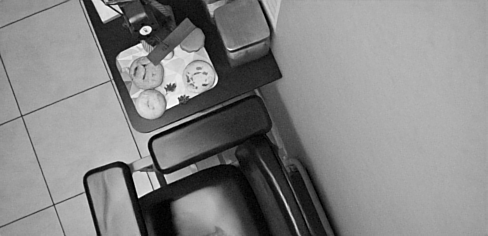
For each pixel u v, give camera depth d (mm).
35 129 2131
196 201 1472
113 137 2123
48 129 2130
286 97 1317
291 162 1560
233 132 1216
